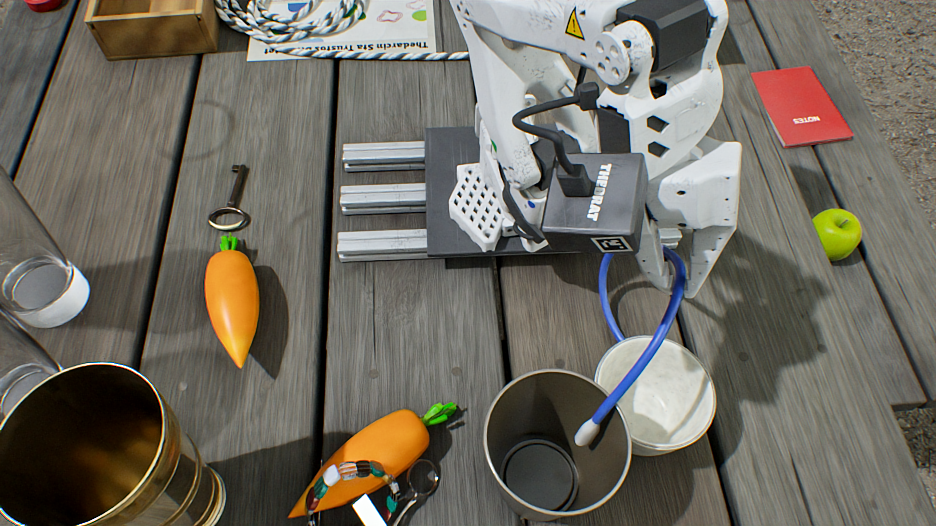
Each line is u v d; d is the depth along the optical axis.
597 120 0.323
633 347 0.474
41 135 0.658
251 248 0.588
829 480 0.483
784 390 0.519
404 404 0.513
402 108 0.679
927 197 1.562
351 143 0.653
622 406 0.500
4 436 0.344
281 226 0.601
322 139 0.656
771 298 0.563
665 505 0.474
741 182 0.629
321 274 0.576
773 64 1.164
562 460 0.485
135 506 0.336
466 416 0.508
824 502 0.475
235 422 0.505
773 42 1.193
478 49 0.421
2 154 1.049
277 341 0.540
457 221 0.565
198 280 0.570
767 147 0.652
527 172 0.436
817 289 0.568
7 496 0.334
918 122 1.687
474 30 0.414
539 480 0.478
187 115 0.684
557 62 0.435
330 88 0.695
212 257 0.547
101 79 0.699
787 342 0.541
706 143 0.344
